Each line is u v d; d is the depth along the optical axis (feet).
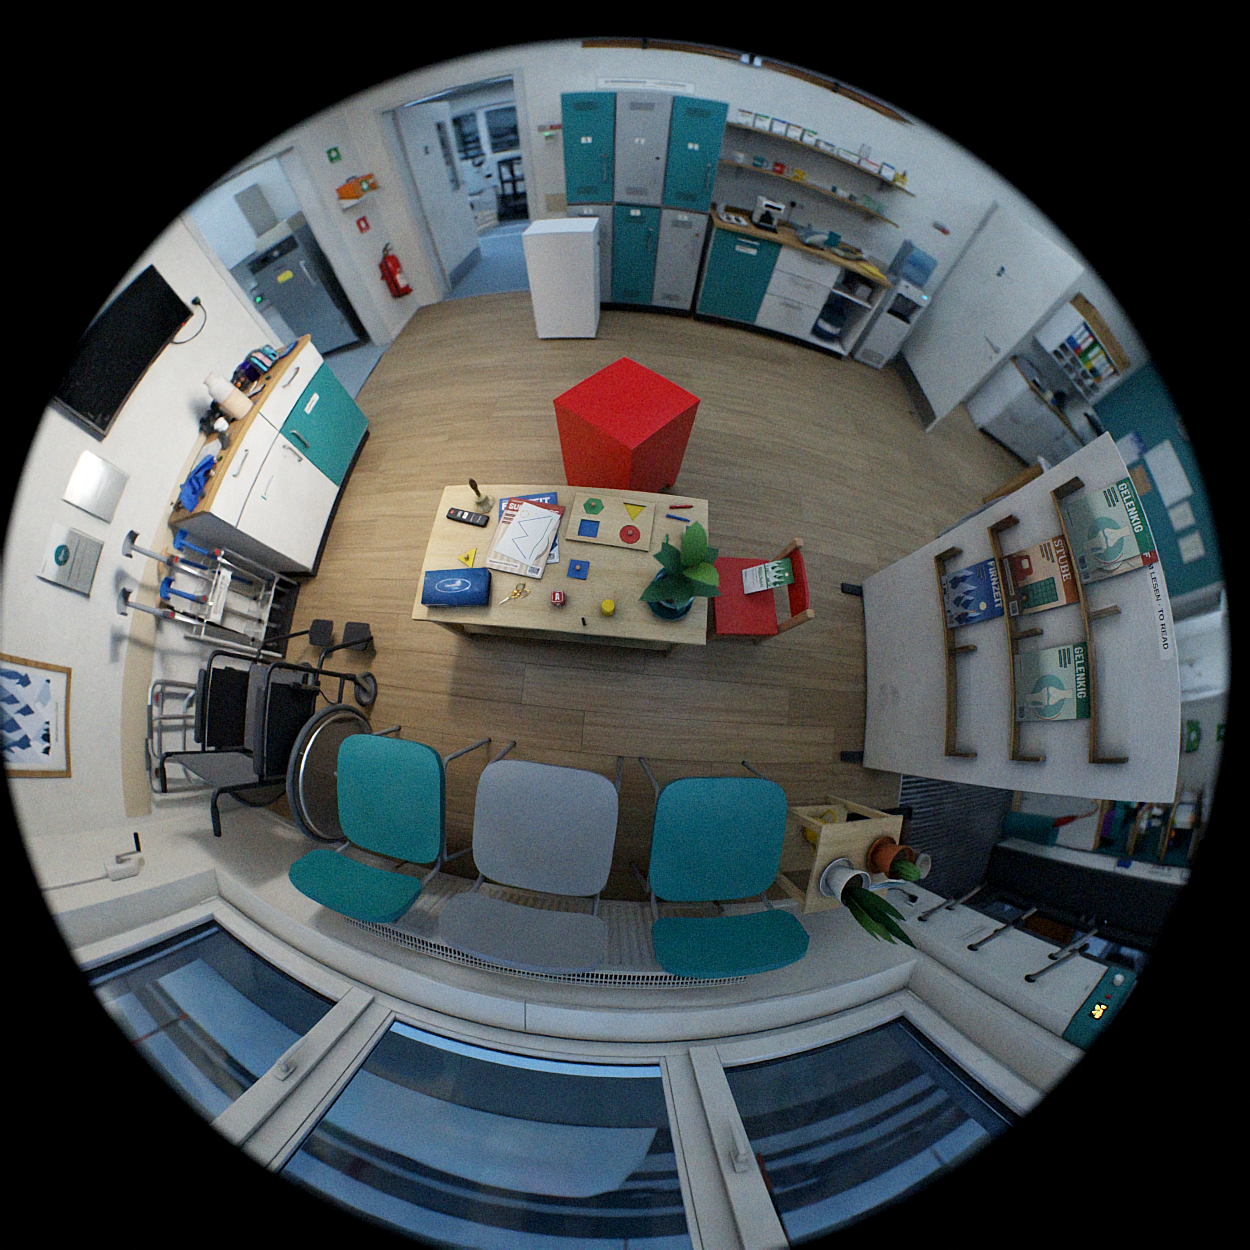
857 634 5.329
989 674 2.645
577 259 4.150
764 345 6.459
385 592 5.309
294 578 5.343
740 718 5.097
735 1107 1.249
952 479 6.059
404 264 5.092
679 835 3.404
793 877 4.710
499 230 7.983
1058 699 1.626
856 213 2.702
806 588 3.715
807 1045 1.826
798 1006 2.276
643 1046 2.166
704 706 5.118
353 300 4.619
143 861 1.369
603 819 3.418
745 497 5.659
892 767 4.190
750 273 4.701
